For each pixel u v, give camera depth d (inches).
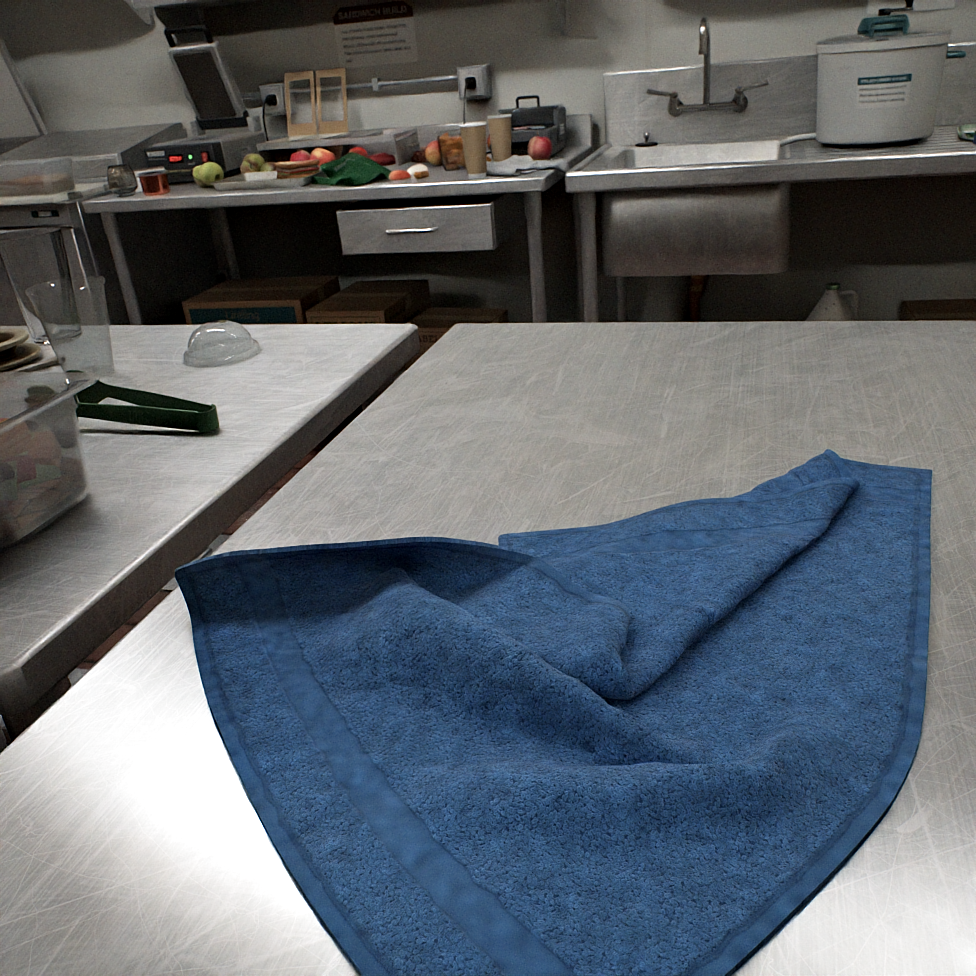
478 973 13.55
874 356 36.82
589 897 14.58
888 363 35.95
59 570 26.39
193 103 126.83
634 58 116.12
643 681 18.71
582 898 14.57
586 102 120.01
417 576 23.85
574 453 30.72
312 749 18.28
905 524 24.30
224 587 23.50
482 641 19.16
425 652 19.72
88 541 27.92
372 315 116.12
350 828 16.33
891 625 20.35
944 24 105.53
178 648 22.24
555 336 43.20
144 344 48.40
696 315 126.19
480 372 39.33
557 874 15.04
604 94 116.38
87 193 118.05
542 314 104.03
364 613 21.75
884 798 15.89
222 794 17.59
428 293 129.74
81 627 24.43
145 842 16.65
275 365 42.89
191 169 119.41
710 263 99.38
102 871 16.12
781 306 124.55
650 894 14.53
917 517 24.57
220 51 120.77
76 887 15.85
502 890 14.85
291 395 38.74
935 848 15.03
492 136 106.79
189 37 127.00
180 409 37.03
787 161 89.70
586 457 30.34
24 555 27.44
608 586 22.18
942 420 30.55
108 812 17.42
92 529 28.65
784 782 15.84
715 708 18.37
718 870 14.83
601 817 15.60
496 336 44.05
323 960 14.13
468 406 35.68
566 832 15.57
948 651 19.58
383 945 14.11
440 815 16.24
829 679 18.87
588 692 17.56
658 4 112.71
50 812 17.55
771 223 95.85
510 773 16.65
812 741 16.74
